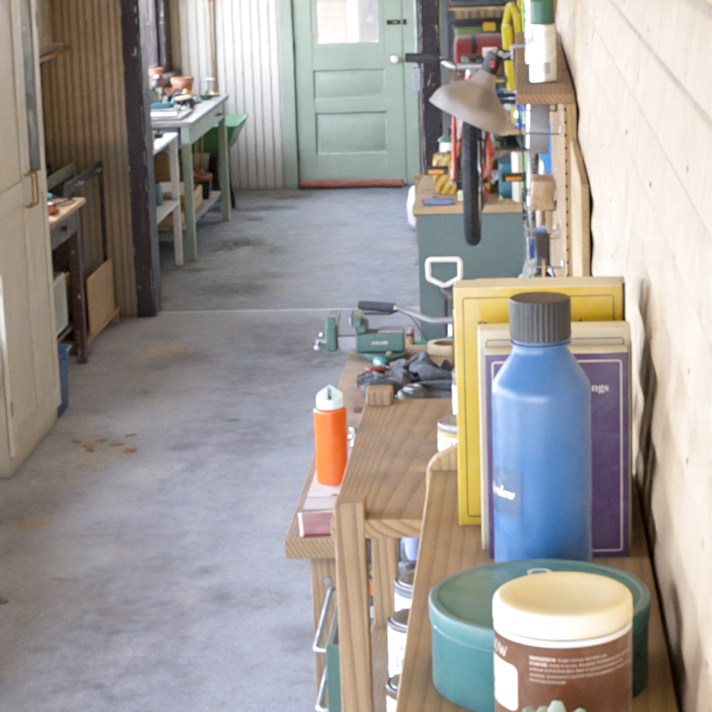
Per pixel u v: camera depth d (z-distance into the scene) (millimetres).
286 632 6245
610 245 2702
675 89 1573
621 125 2321
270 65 15216
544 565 1657
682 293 1539
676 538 1639
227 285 11749
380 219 13845
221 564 6900
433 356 5815
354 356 5854
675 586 1608
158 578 6779
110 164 10798
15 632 6316
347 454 4605
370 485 2422
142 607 6507
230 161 15402
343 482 2438
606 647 1381
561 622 1370
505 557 1736
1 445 7981
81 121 10758
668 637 1697
